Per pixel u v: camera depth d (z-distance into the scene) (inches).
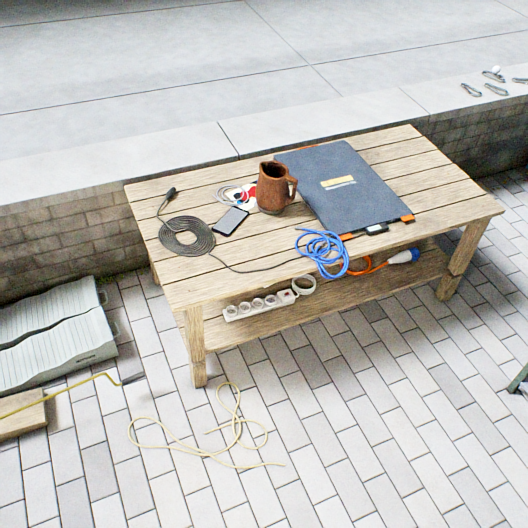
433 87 105.06
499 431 77.31
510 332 89.97
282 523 66.85
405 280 87.22
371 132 94.72
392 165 85.28
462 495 70.37
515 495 70.71
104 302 87.08
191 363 75.05
